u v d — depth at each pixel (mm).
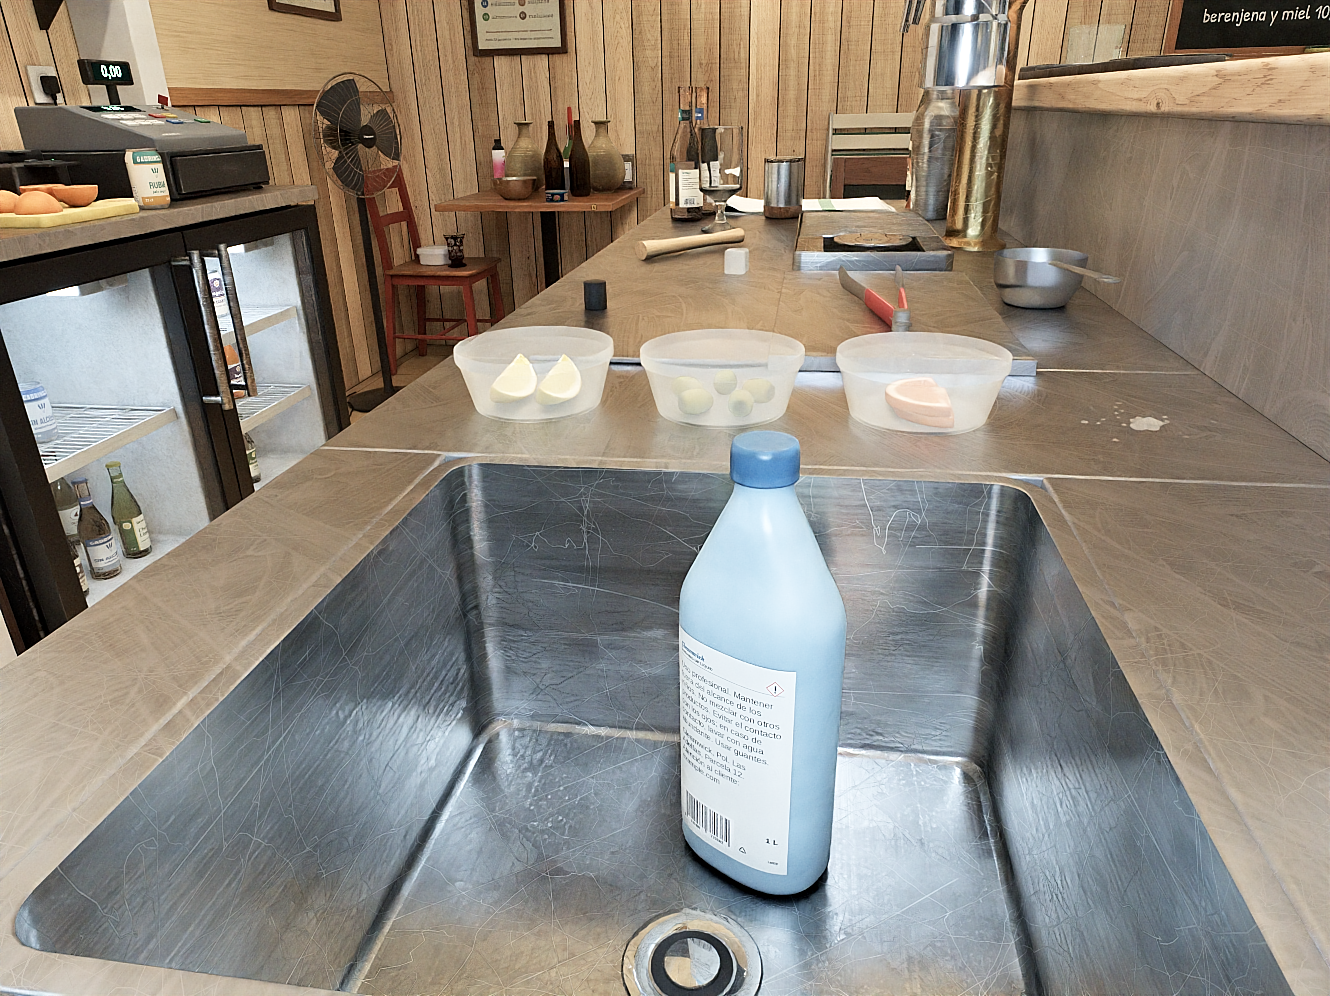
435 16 3894
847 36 3679
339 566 437
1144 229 845
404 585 495
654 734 623
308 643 400
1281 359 591
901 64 3690
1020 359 705
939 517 530
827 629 433
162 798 311
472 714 610
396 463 561
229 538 467
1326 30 3412
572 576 585
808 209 1730
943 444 572
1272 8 3411
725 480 542
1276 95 576
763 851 481
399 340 4255
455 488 559
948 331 793
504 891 503
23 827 280
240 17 2988
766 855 481
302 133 3378
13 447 1510
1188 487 502
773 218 1674
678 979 447
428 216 4245
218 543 462
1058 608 435
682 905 492
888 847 527
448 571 557
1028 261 899
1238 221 659
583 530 570
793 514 430
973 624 554
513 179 3655
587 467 552
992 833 534
